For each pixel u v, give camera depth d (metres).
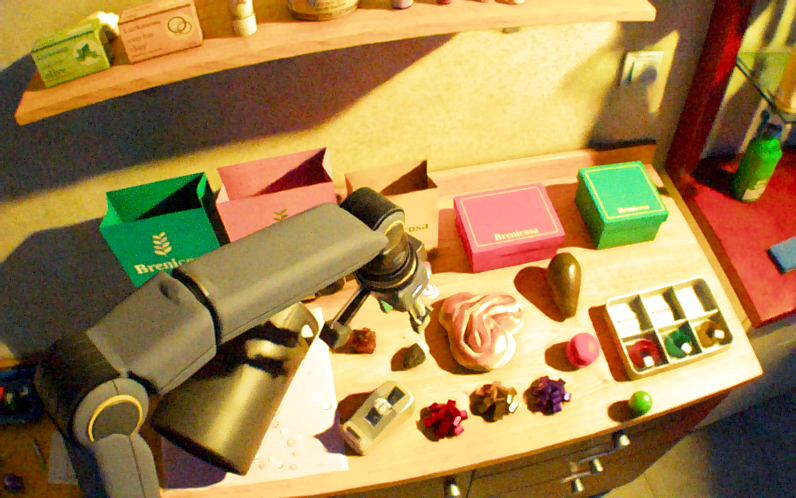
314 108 0.962
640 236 1.065
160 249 0.921
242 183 0.954
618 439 0.964
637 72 0.998
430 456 0.861
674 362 0.895
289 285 0.452
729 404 1.500
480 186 1.171
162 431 0.833
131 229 0.872
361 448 0.851
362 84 0.942
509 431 0.878
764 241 1.070
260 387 0.804
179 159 0.984
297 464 0.860
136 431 0.381
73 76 0.625
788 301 0.978
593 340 0.912
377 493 0.963
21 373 1.360
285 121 0.971
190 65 0.621
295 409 0.917
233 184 0.952
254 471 0.853
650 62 0.983
